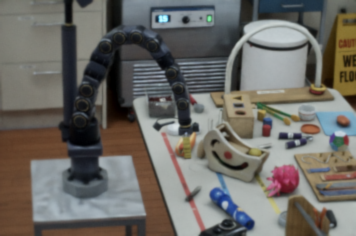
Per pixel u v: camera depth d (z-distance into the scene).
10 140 5.016
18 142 5.000
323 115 3.742
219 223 2.797
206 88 5.289
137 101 3.786
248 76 4.834
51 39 4.902
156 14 4.984
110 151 4.964
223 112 3.667
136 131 5.201
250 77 4.823
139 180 4.693
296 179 3.121
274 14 5.790
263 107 3.742
